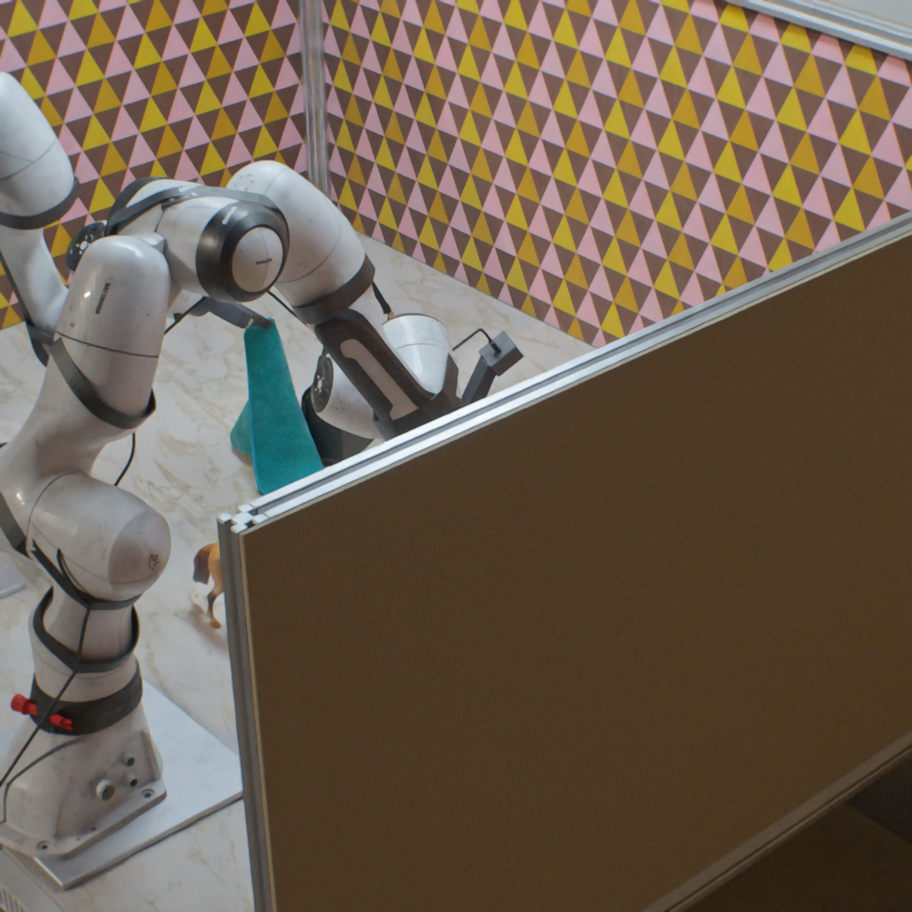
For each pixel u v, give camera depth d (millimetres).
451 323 3274
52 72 3162
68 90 3194
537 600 1799
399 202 3455
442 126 3292
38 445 2101
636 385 1777
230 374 3141
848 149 2649
